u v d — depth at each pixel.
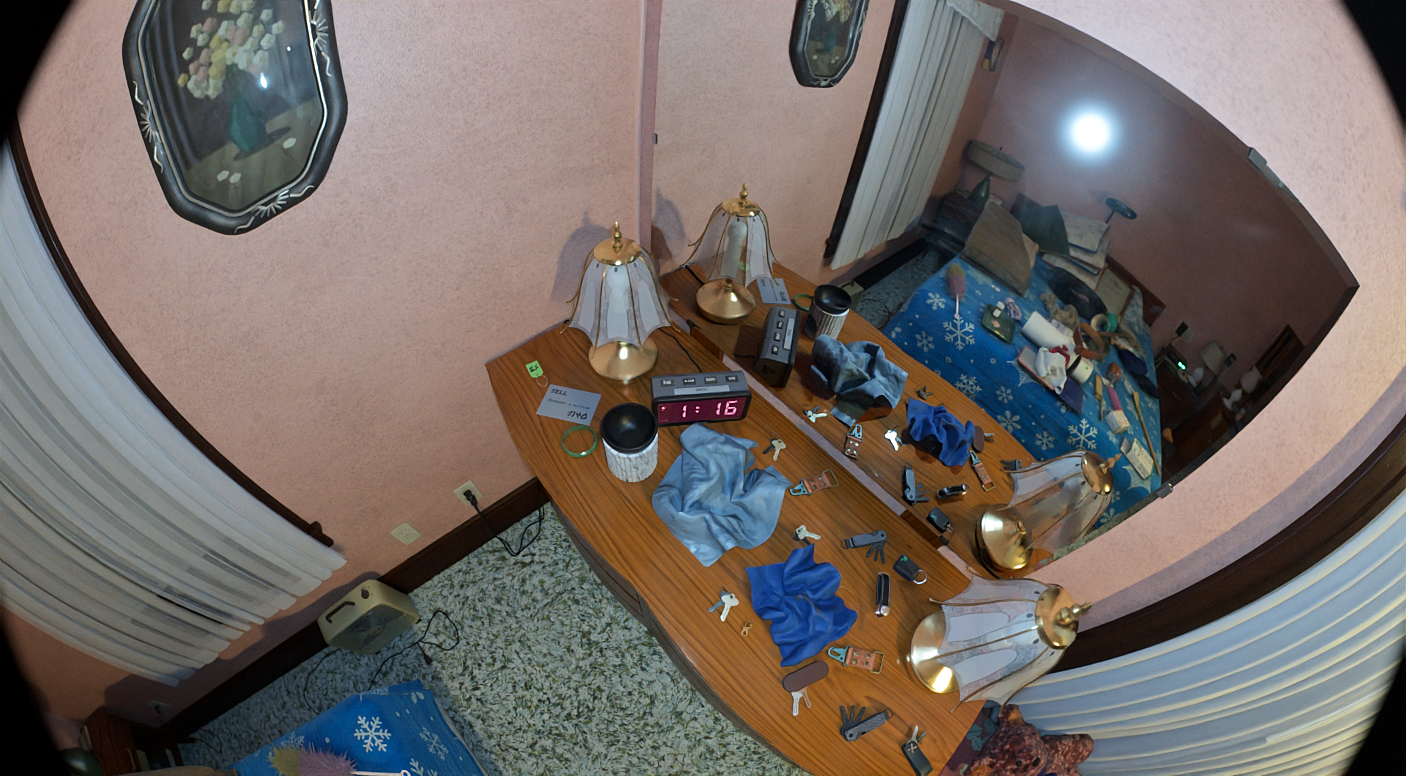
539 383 0.910
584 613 1.304
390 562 1.080
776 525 0.756
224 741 0.483
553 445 0.815
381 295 0.648
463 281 0.777
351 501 0.841
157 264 0.240
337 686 0.903
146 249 0.211
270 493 0.620
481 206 0.700
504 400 0.870
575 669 1.174
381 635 1.064
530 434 0.824
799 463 0.848
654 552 0.702
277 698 0.756
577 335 1.017
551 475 0.772
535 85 0.604
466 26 0.439
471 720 0.984
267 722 0.666
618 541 0.707
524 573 1.363
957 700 0.541
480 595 1.278
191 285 0.315
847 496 0.807
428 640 1.127
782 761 1.017
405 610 1.059
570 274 0.984
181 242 0.268
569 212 0.862
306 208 0.438
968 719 0.514
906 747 0.482
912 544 0.746
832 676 0.581
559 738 1.008
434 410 0.916
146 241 0.206
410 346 0.766
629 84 0.730
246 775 0.259
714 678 0.571
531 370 0.931
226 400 0.455
